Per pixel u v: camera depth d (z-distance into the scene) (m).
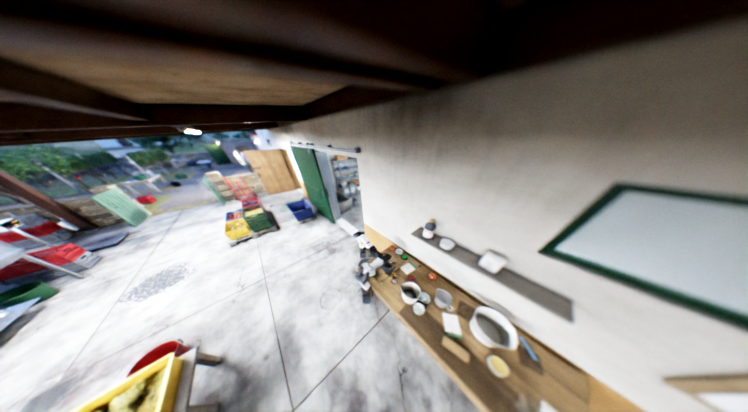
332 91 1.307
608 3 0.367
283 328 1.585
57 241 3.008
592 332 0.734
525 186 0.682
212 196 5.179
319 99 1.558
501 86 0.602
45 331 1.610
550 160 0.591
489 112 0.663
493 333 0.995
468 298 1.212
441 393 1.167
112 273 2.289
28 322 1.694
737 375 0.488
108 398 0.925
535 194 0.668
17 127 0.971
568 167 0.565
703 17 0.308
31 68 0.585
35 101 0.575
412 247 1.581
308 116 1.940
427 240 1.168
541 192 0.651
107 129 2.134
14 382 1.273
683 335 0.537
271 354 1.398
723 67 0.337
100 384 1.251
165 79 0.785
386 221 1.748
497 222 0.839
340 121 1.556
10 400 1.185
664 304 0.538
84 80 0.723
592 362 0.791
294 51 0.341
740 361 0.477
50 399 1.184
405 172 1.191
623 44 0.398
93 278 2.214
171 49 0.247
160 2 0.161
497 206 0.804
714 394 0.532
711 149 0.380
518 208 0.738
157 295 1.950
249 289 1.998
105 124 1.152
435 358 0.943
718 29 0.326
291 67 0.352
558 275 0.736
